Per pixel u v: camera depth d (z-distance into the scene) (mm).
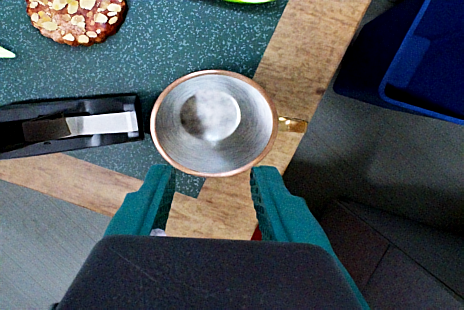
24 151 313
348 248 803
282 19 318
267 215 109
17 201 1206
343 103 1026
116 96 347
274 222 103
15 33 351
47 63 351
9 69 357
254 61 325
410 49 977
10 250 1236
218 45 328
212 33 327
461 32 858
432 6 789
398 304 598
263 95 232
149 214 112
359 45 942
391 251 667
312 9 313
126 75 343
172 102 326
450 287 542
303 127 247
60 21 327
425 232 910
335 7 311
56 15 326
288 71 323
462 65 821
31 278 1240
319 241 92
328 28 314
